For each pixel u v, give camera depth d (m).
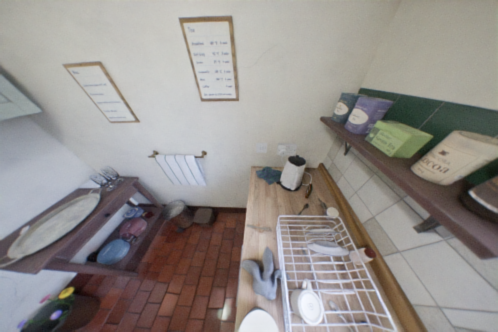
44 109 0.696
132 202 1.406
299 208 0.704
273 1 0.408
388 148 0.340
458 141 0.207
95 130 0.803
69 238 0.659
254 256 0.516
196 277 1.111
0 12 0.412
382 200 0.473
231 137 0.830
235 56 0.522
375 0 0.391
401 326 0.350
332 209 0.629
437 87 0.312
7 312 0.652
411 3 0.359
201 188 1.273
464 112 0.265
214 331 0.858
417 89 0.358
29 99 0.652
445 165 0.227
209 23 0.443
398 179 0.271
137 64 0.545
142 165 1.048
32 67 0.543
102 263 0.942
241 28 0.460
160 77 0.584
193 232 1.443
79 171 1.000
